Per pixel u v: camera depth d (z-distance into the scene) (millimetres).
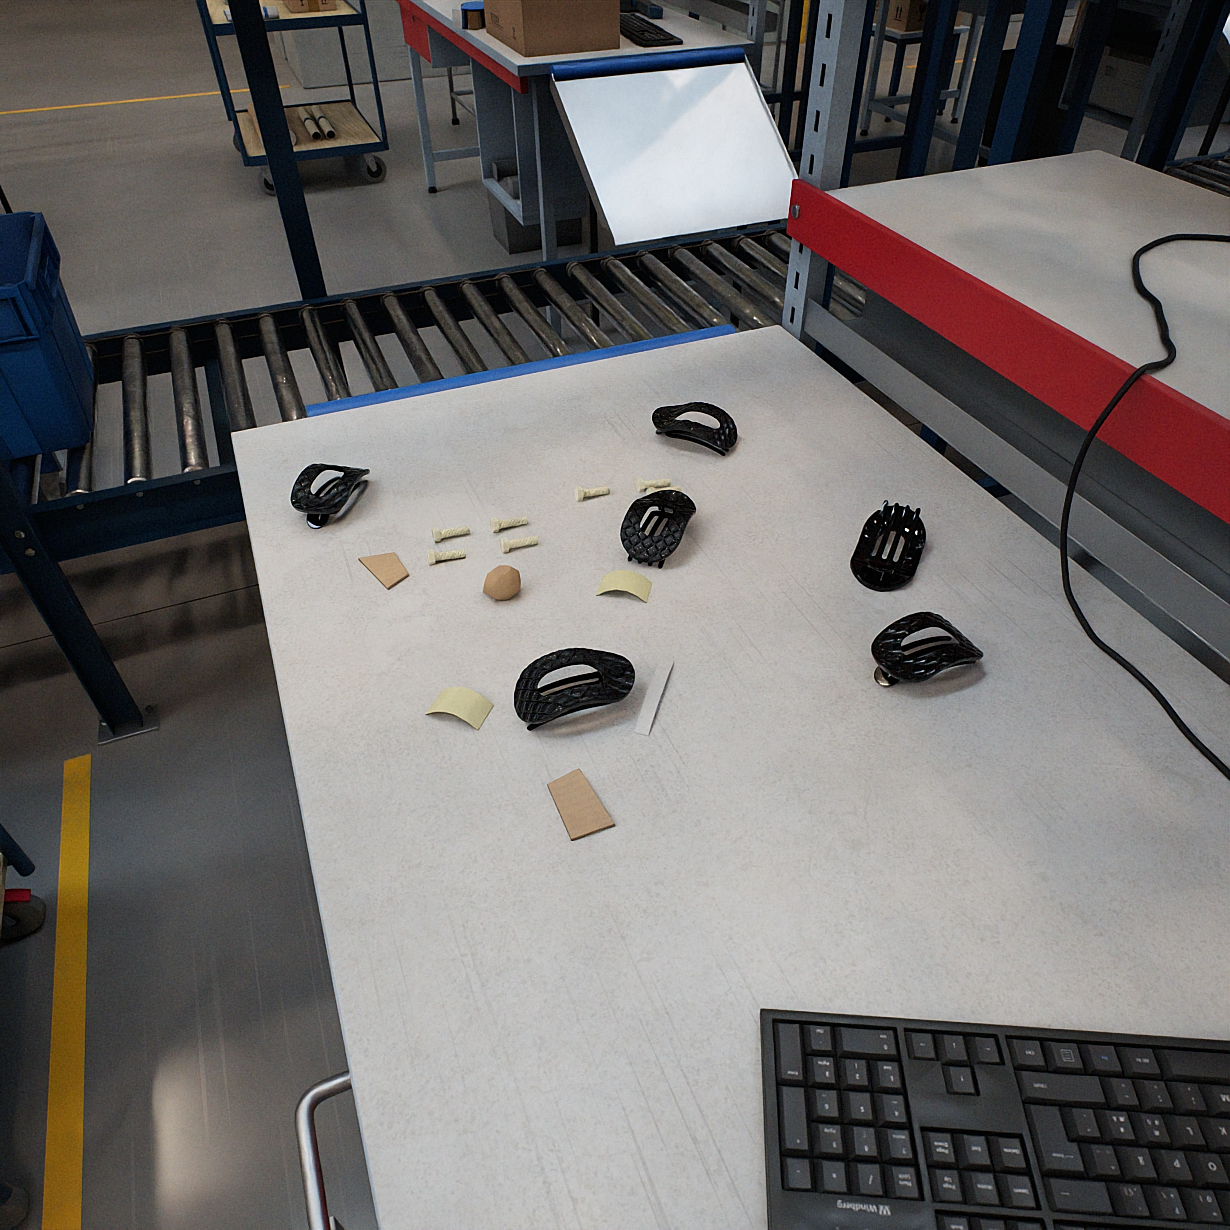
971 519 970
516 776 719
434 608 866
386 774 721
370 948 613
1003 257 989
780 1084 539
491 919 628
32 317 1554
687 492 1008
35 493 1658
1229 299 907
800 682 794
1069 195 1139
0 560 1642
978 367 1116
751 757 732
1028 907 634
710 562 917
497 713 768
